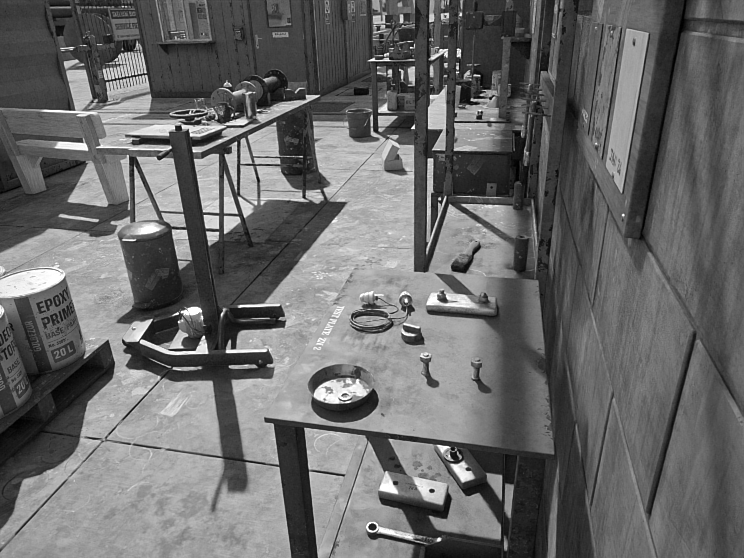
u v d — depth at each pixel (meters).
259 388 2.353
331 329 1.172
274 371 2.461
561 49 1.230
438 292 1.238
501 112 3.041
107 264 3.588
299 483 0.987
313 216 4.307
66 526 1.745
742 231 0.399
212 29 10.120
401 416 0.915
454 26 1.957
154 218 4.386
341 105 9.330
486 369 1.027
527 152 1.524
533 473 0.864
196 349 2.483
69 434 2.134
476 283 1.347
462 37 4.425
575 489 1.020
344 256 3.593
